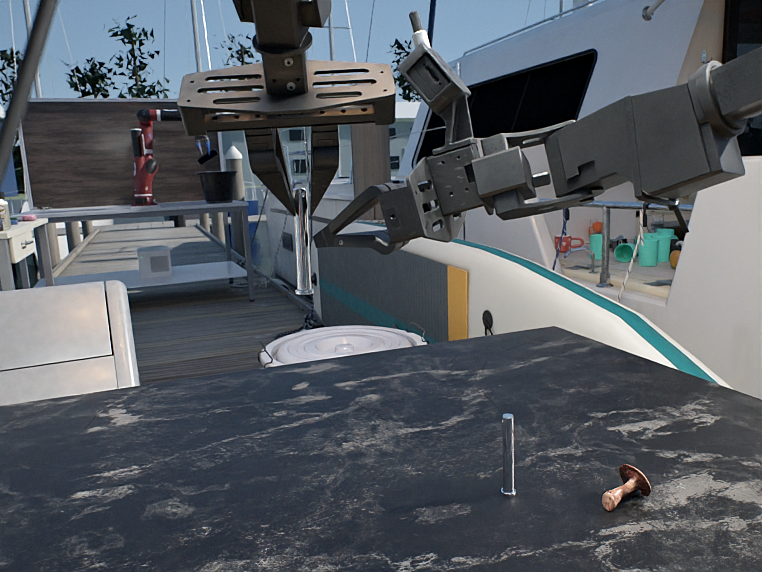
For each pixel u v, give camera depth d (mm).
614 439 794
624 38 3813
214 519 648
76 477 756
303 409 943
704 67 360
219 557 583
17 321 1272
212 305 5364
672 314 1843
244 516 652
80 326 1303
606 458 744
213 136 6204
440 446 796
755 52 331
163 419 928
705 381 986
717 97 349
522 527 609
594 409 894
